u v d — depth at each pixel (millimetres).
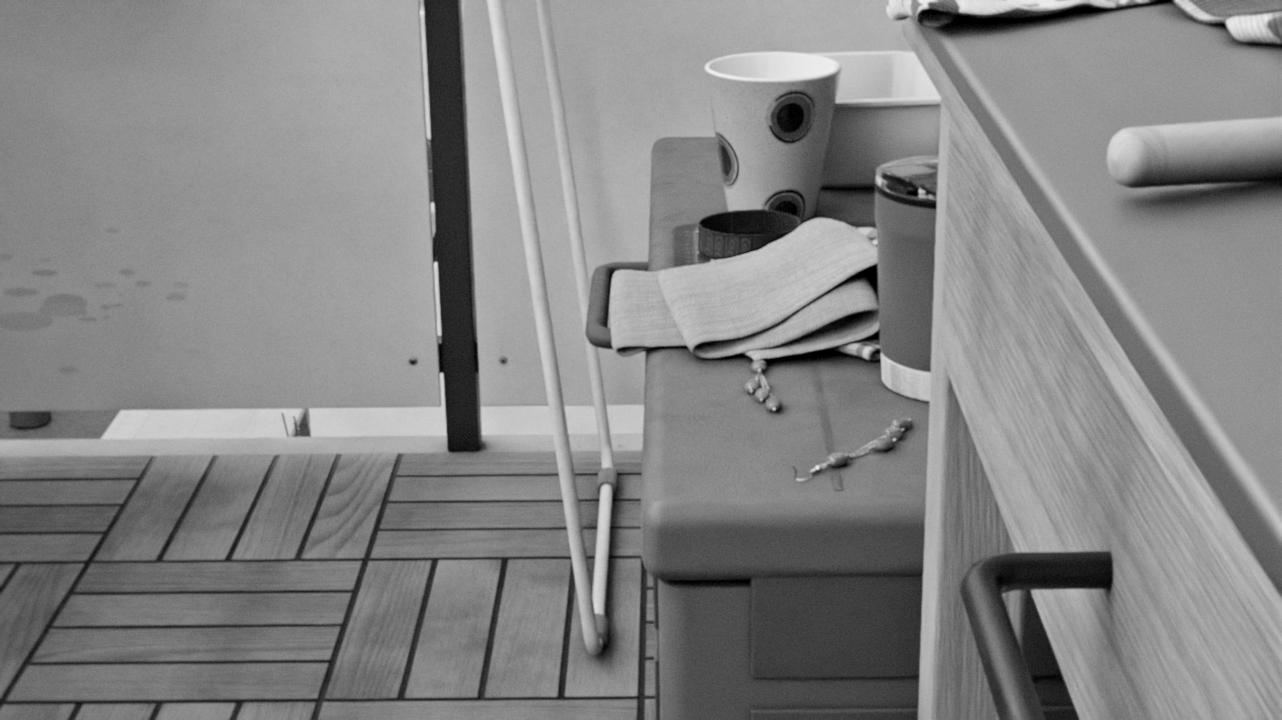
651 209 1456
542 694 1853
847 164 1462
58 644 1959
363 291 2344
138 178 2299
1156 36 688
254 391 2389
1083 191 500
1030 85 617
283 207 2310
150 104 2269
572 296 2344
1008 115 579
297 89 2262
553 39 2164
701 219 1323
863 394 1077
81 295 2349
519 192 1728
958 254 755
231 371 2380
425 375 2380
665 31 2235
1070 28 704
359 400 2392
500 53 1685
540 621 1990
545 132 2276
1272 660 362
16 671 1909
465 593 2051
